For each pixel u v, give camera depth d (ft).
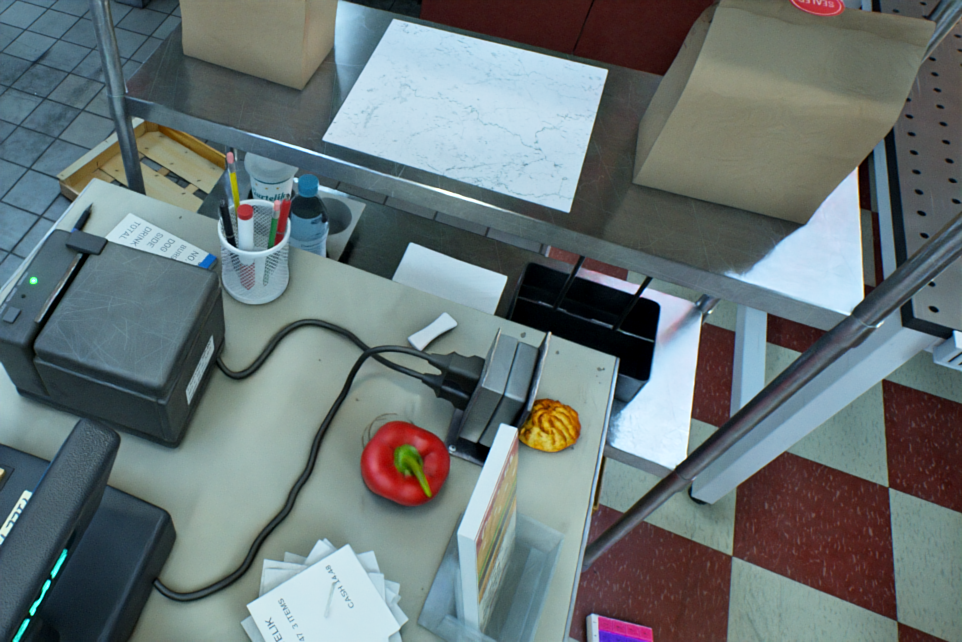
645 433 3.540
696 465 3.284
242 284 2.879
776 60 2.319
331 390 2.626
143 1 9.381
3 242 7.043
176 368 2.201
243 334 2.781
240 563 2.262
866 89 2.259
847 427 5.686
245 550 2.286
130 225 3.096
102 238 2.466
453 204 2.794
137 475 2.444
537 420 2.447
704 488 5.173
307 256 3.009
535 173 2.813
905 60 2.227
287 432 2.529
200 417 2.571
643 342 3.640
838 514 5.276
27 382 2.469
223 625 2.154
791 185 2.535
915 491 5.366
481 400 2.224
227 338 2.771
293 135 2.983
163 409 2.228
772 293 2.463
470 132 2.964
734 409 5.103
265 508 2.366
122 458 2.483
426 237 4.333
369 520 2.336
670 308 3.984
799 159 2.454
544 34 7.860
